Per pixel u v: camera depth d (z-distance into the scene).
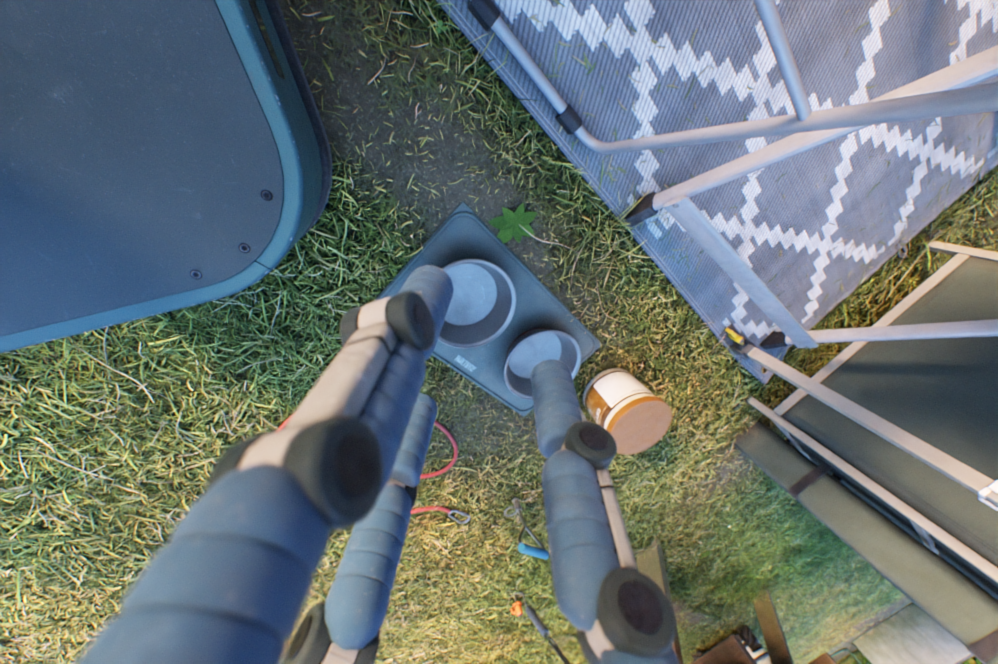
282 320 0.589
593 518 0.086
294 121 0.288
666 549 1.393
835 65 0.629
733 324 0.877
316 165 0.348
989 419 0.705
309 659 0.082
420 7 0.448
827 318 0.962
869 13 0.600
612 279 0.726
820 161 0.715
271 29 0.302
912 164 0.783
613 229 0.662
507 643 1.421
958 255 0.857
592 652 0.073
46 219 0.259
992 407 0.710
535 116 0.542
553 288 0.699
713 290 0.806
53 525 0.660
